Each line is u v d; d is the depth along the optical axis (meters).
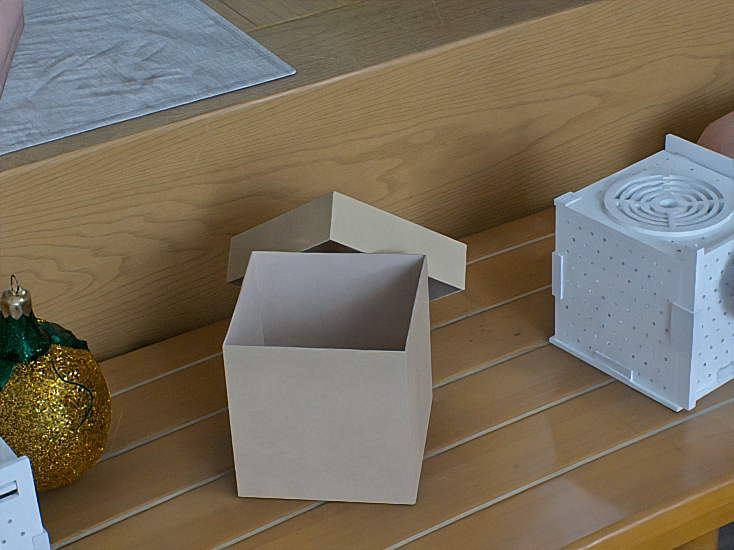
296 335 1.002
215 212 1.090
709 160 1.035
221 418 1.010
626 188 1.020
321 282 0.981
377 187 1.149
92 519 0.934
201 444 0.989
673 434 0.973
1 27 1.092
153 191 1.059
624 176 1.033
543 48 1.171
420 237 0.999
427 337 0.977
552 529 0.907
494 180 1.200
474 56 1.143
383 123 1.128
